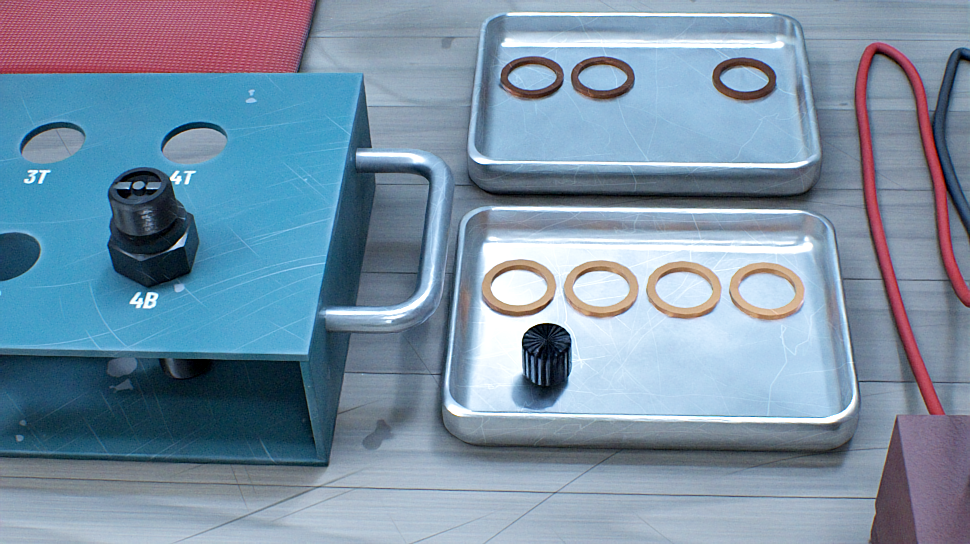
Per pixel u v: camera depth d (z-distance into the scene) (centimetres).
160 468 43.2
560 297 47.0
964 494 35.2
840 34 57.1
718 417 41.6
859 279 47.6
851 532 40.6
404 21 58.8
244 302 41.0
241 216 43.6
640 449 43.0
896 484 36.9
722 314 46.1
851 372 42.6
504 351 45.4
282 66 56.0
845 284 47.4
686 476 42.2
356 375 45.5
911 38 56.7
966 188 50.4
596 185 50.3
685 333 45.6
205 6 59.0
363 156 47.1
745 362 44.7
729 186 49.9
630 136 52.5
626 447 42.8
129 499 42.4
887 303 46.7
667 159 51.5
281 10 58.7
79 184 45.0
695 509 41.4
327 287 42.4
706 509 41.4
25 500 42.5
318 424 41.6
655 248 48.4
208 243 42.8
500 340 45.7
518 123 53.3
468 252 48.0
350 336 46.5
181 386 45.0
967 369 44.6
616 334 45.7
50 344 40.2
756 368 44.5
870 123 53.1
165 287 41.6
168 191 40.5
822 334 45.3
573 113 53.6
